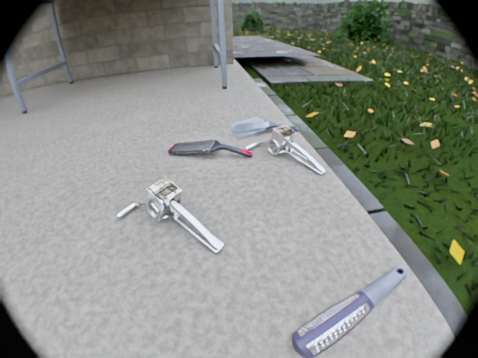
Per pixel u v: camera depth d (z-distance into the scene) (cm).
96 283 44.3
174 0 193.7
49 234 54.7
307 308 40.1
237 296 42.4
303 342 33.3
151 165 80.1
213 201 64.1
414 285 41.9
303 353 32.8
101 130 107.1
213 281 45.0
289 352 34.4
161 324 38.3
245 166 78.1
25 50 188.6
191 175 74.6
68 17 183.3
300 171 74.9
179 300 41.9
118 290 43.3
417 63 361.5
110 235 54.7
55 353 32.6
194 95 147.0
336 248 50.4
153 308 40.6
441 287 52.8
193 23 207.7
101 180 73.6
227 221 57.8
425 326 35.2
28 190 70.1
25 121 127.6
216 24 211.3
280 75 242.8
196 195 66.4
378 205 78.7
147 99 144.2
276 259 48.7
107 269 47.1
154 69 226.0
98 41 201.5
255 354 34.3
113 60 214.0
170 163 80.8
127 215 60.3
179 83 175.0
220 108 125.5
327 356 33.5
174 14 200.6
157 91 158.8
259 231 55.0
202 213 60.4
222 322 38.6
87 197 66.7
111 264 48.1
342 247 50.5
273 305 40.8
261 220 57.8
